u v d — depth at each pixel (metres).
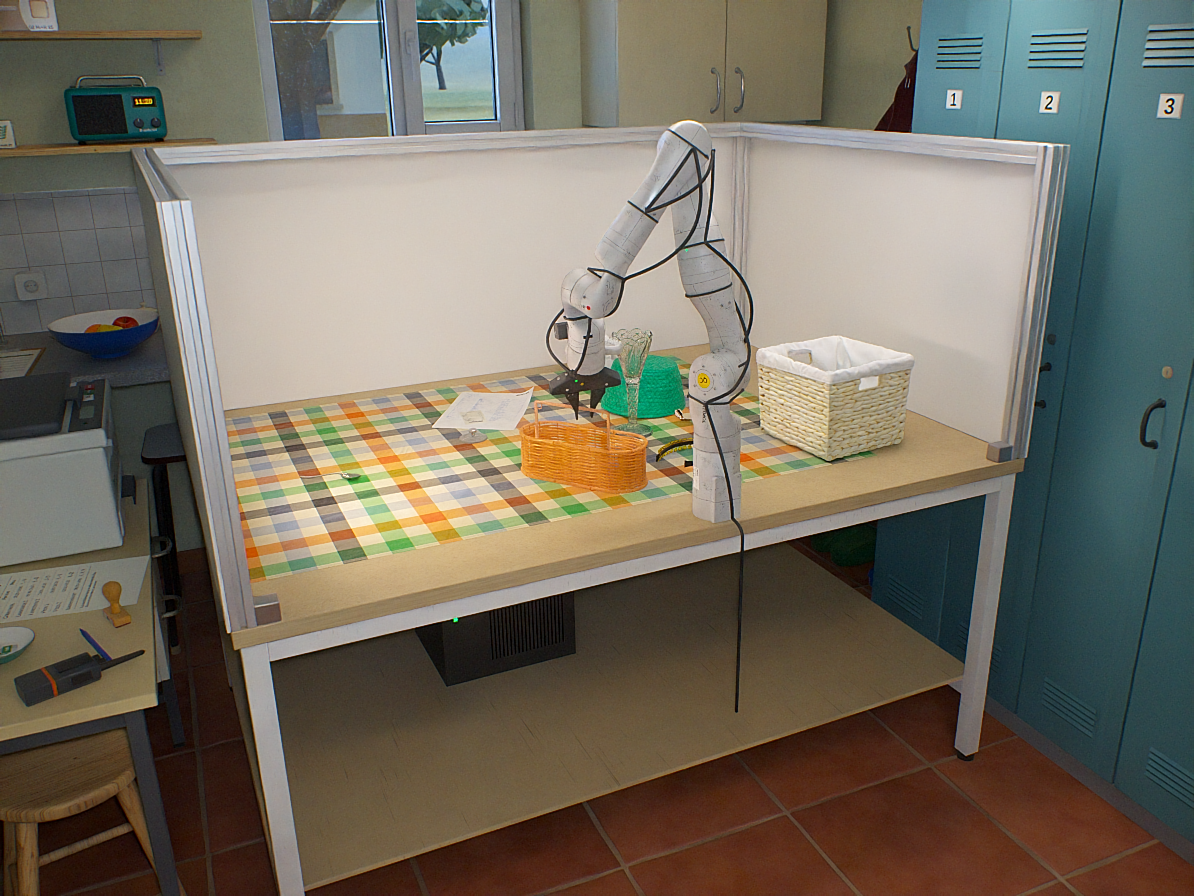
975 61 2.404
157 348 2.967
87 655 1.658
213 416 1.527
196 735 2.738
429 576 1.808
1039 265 2.132
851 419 2.289
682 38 3.382
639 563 1.949
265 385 2.737
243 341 2.678
